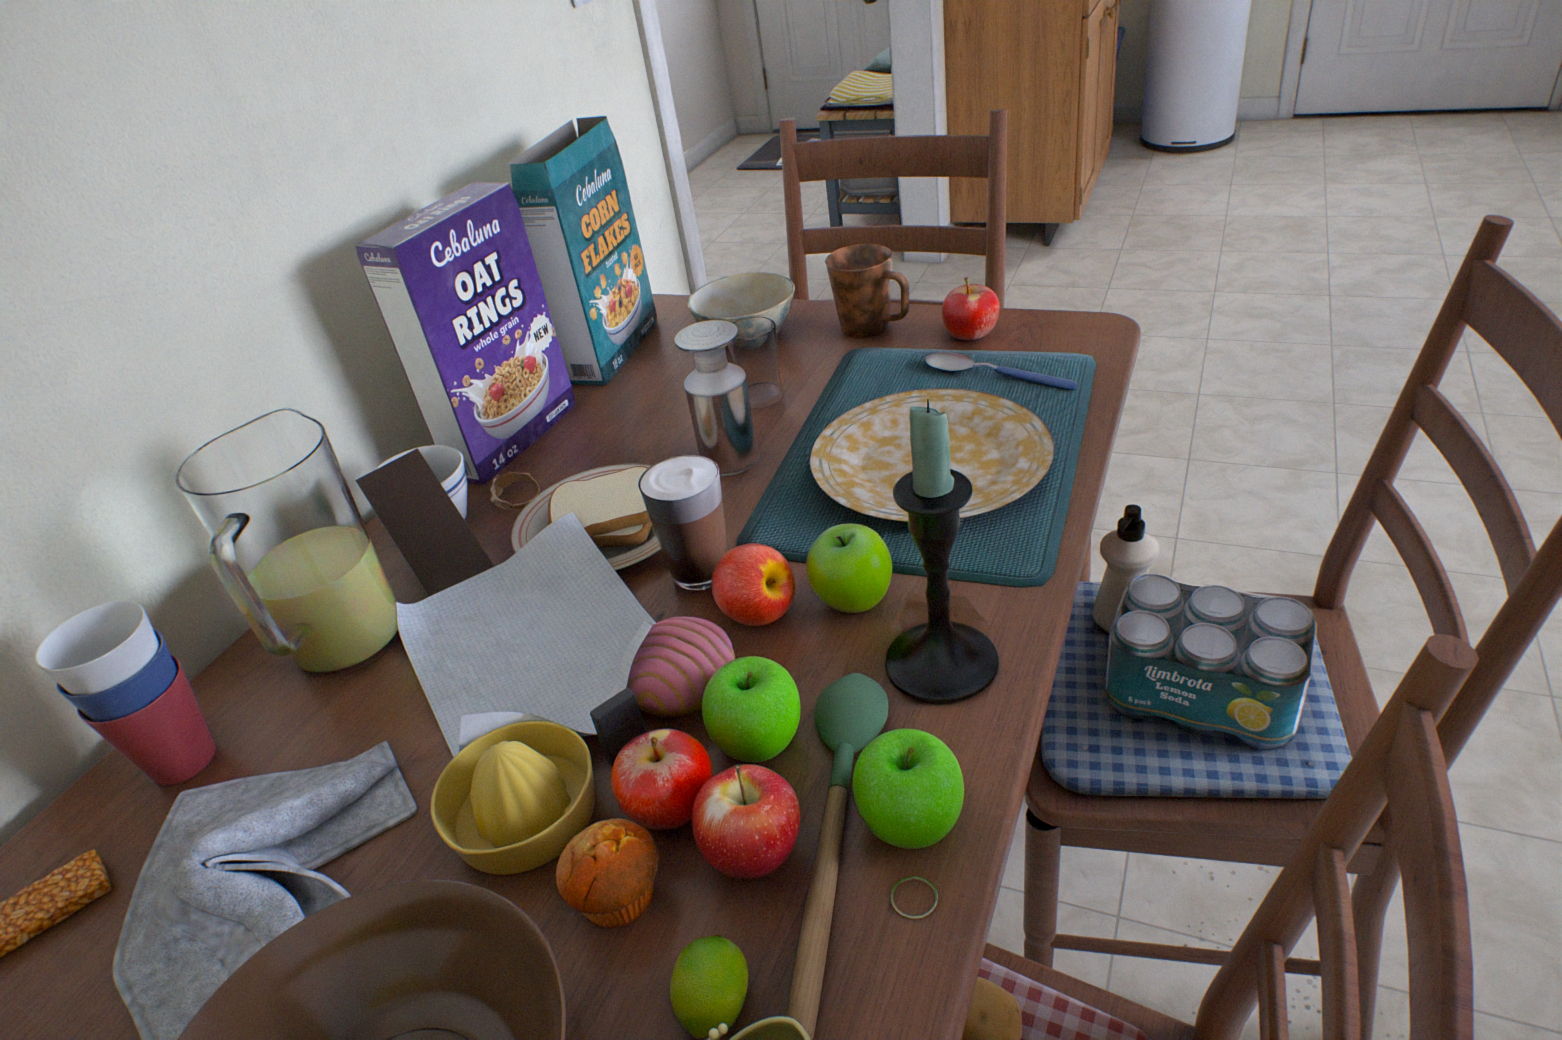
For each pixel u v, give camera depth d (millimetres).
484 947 642
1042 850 1112
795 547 996
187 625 993
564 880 666
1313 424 2346
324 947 642
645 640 840
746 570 869
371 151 1127
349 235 1114
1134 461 2327
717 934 638
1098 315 1306
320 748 866
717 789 680
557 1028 565
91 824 832
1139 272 3125
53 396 851
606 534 1021
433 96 1202
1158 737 1106
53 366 848
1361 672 1165
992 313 1267
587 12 1455
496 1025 631
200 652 1010
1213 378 2568
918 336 1330
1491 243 962
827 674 852
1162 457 2324
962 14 3054
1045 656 833
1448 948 454
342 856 768
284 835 756
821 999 626
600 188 1289
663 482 909
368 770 812
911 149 1560
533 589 996
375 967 651
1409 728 555
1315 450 2264
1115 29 3524
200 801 830
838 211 3624
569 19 1419
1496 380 2386
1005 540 958
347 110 1090
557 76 1411
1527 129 3626
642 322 1430
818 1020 616
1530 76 3709
